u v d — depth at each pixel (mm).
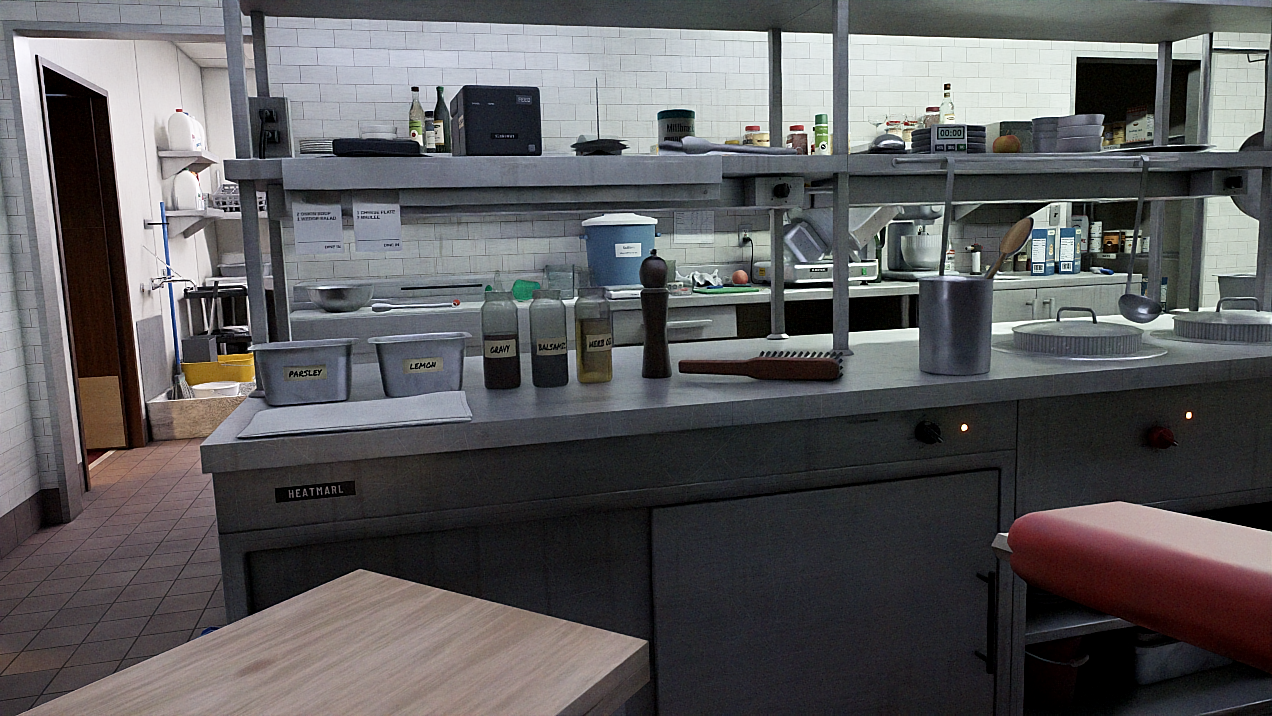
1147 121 5852
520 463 1354
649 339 1636
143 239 5629
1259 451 1741
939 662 1606
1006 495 1595
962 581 1598
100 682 885
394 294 3745
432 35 4040
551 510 1375
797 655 1527
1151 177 2133
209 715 816
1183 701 1832
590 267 4057
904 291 3976
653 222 4016
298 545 1282
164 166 6183
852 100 4620
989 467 1580
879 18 2014
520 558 1400
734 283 4309
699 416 1384
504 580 1397
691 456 1426
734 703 1505
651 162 1667
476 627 984
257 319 1554
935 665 1605
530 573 1407
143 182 5713
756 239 4572
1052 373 1558
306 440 1234
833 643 1543
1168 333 2029
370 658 918
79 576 3229
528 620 997
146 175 5793
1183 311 2482
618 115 4307
